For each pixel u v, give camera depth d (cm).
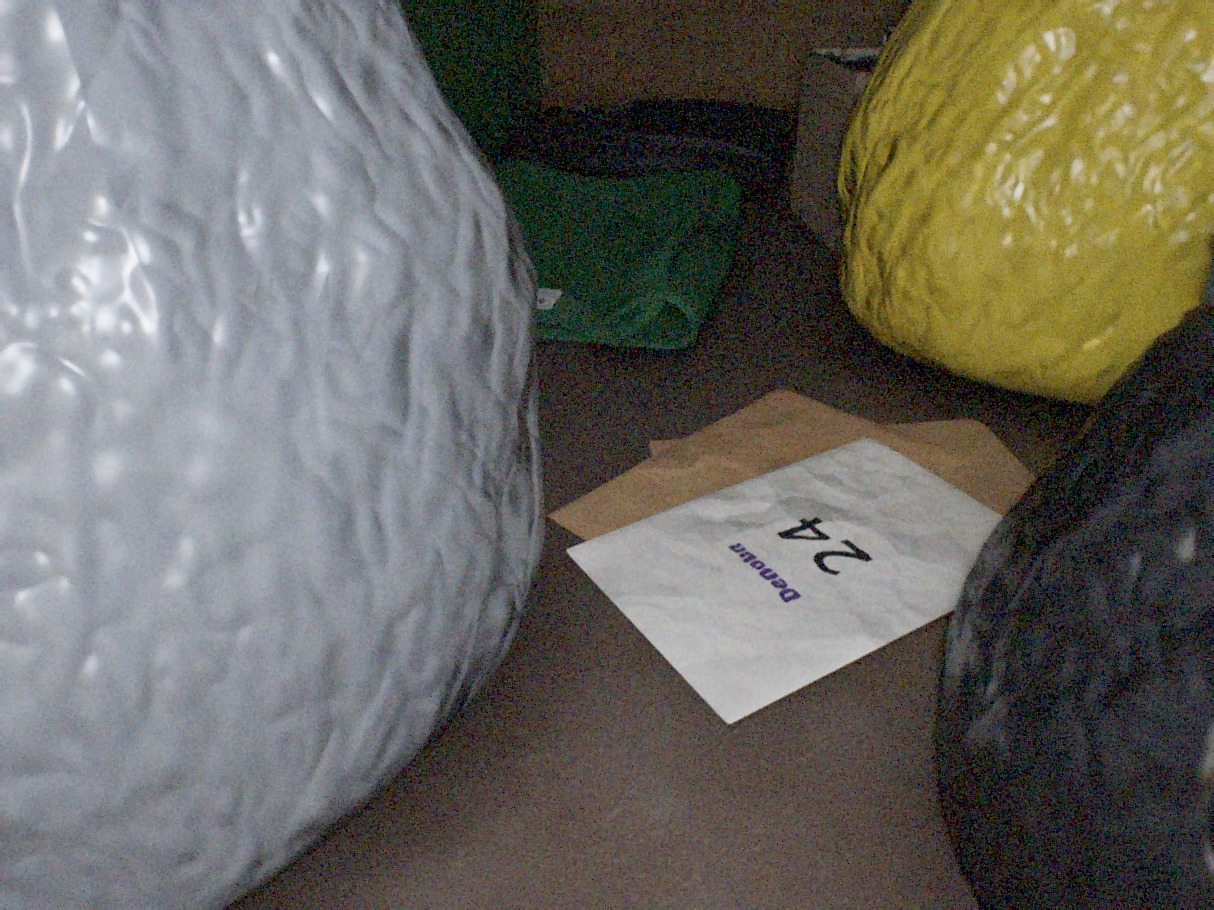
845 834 34.8
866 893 32.8
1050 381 60.3
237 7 24.5
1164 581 23.2
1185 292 54.0
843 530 50.9
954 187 57.7
